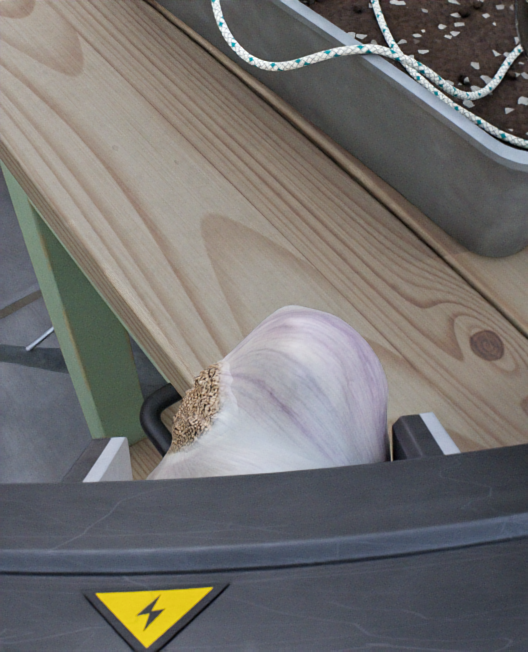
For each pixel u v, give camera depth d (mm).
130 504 118
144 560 103
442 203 385
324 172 437
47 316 1457
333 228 412
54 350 1222
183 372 368
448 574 93
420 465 119
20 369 1390
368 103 390
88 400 889
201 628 89
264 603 93
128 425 943
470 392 346
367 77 377
